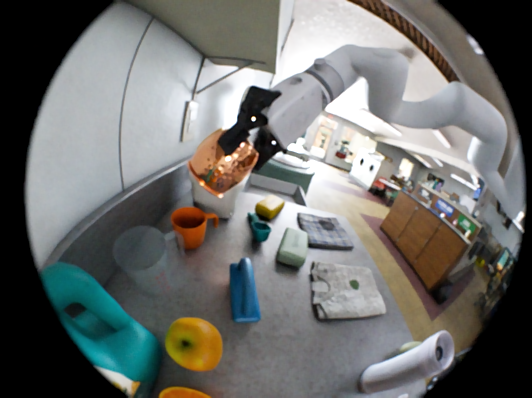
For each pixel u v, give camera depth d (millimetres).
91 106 67
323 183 4531
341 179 6012
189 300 172
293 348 144
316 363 120
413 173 9033
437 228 1378
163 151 283
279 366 114
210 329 107
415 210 1910
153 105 196
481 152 81
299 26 1397
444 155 3287
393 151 8405
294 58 2644
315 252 360
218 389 62
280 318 190
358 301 227
